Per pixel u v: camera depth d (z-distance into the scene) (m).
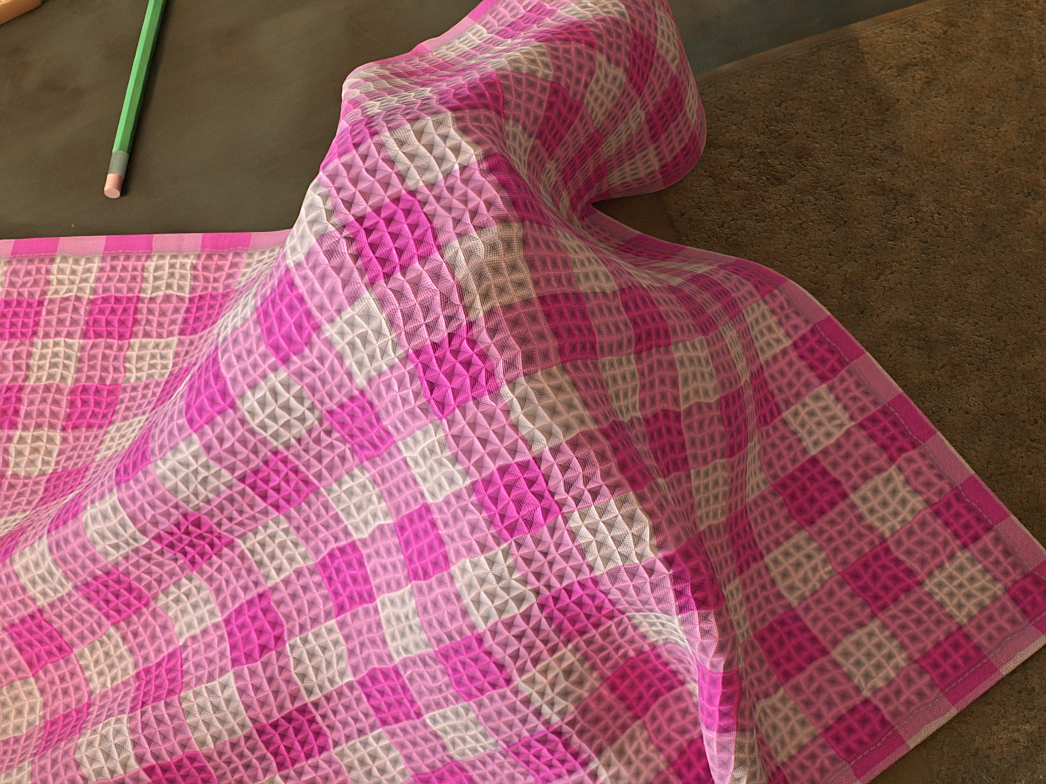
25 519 0.628
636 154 0.644
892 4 0.728
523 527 0.508
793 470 0.616
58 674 0.603
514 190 0.495
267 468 0.540
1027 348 0.633
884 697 0.570
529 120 0.537
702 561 0.514
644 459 0.529
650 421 0.545
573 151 0.580
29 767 0.578
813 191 0.679
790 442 0.622
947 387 0.629
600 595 0.518
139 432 0.637
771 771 0.553
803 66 0.711
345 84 0.620
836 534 0.601
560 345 0.503
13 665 0.608
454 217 0.491
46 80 0.760
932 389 0.629
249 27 0.761
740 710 0.524
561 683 0.534
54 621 0.596
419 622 0.536
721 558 0.573
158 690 0.579
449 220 0.491
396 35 0.748
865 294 0.653
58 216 0.719
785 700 0.572
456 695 0.541
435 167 0.499
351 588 0.558
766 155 0.690
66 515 0.578
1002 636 0.576
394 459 0.523
